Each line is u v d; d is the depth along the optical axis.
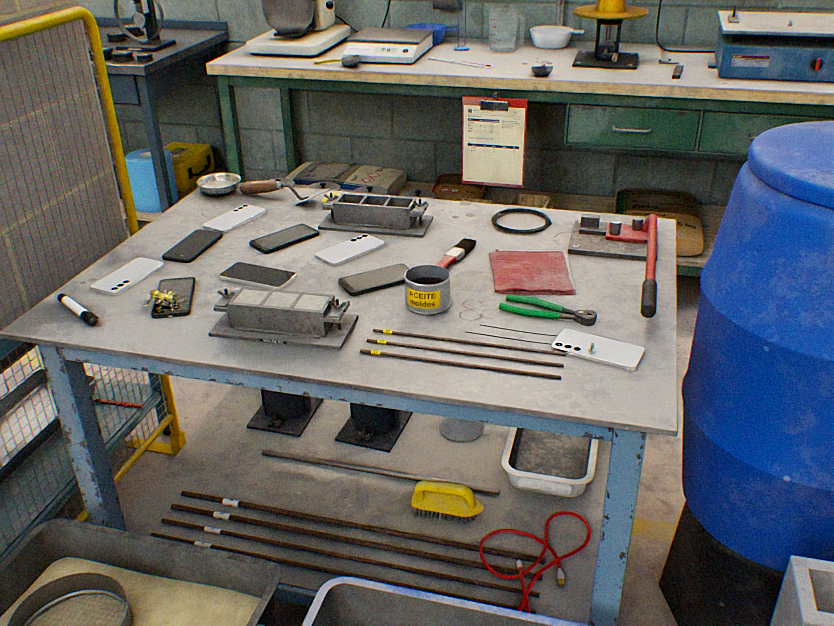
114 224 2.062
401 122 3.655
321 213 1.922
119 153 1.951
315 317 1.399
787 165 1.317
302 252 1.737
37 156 1.698
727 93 2.613
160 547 1.557
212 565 1.539
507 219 1.870
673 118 2.722
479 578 1.676
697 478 1.640
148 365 1.462
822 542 1.494
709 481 1.596
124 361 1.474
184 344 1.421
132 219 2.035
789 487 1.445
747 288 1.384
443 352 1.382
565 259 1.668
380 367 1.346
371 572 1.695
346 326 1.448
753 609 1.667
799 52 2.609
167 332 1.458
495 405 1.251
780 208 1.308
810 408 1.360
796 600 1.288
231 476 1.965
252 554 1.733
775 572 1.613
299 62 3.036
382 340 1.407
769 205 1.327
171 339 1.436
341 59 2.957
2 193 1.682
